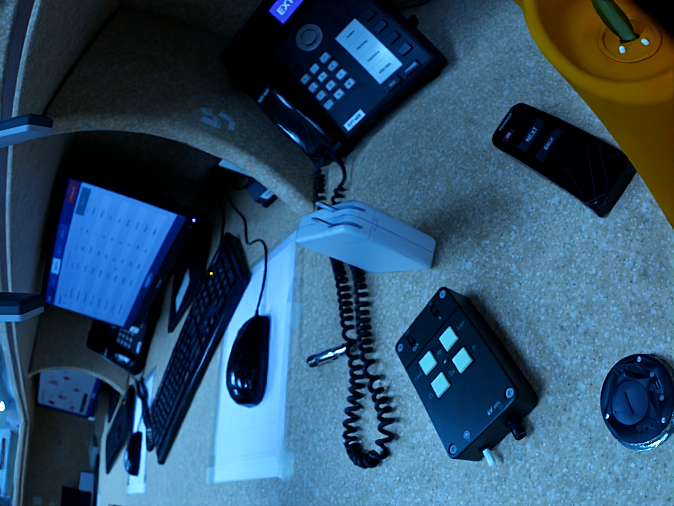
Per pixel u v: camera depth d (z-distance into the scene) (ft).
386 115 1.449
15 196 1.336
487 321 0.976
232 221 2.682
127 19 1.431
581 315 0.769
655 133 0.339
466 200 1.074
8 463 12.634
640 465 0.620
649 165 0.419
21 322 2.714
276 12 1.257
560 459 0.766
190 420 2.628
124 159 2.621
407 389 1.166
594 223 0.750
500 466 0.884
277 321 1.866
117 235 2.652
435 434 1.057
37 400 5.460
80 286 3.091
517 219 0.928
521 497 0.824
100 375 4.657
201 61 1.609
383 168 1.414
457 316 0.947
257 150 1.665
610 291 0.715
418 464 1.086
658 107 0.295
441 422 0.938
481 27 1.052
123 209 2.457
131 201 2.406
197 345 2.529
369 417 1.275
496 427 0.844
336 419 1.406
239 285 2.205
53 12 0.677
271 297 1.960
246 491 1.846
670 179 0.410
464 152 1.096
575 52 0.371
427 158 1.227
